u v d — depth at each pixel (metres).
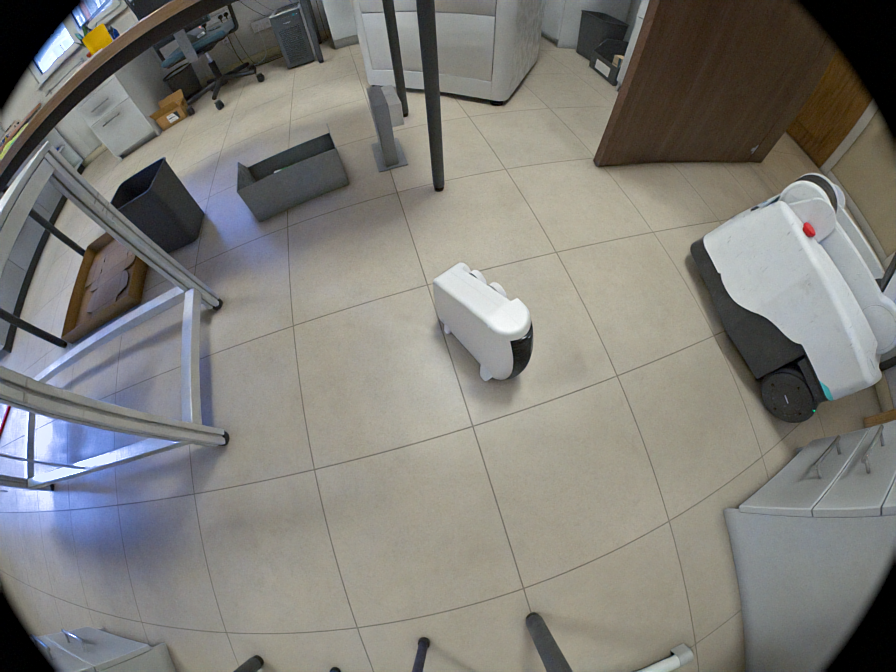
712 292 0.720
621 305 0.793
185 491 0.667
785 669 0.239
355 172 1.027
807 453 0.506
